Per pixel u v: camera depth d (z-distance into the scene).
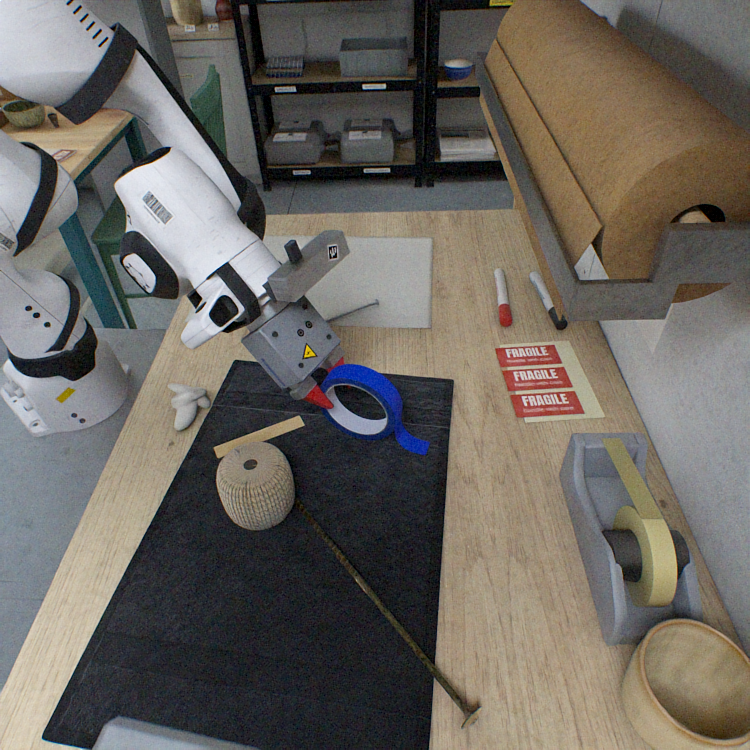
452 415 0.706
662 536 0.470
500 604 0.528
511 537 0.579
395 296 0.897
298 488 0.627
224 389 0.747
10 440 0.887
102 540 0.592
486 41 3.048
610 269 0.413
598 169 0.414
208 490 0.629
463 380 0.751
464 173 3.301
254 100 2.881
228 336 0.837
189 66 2.818
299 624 0.516
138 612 0.529
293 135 3.119
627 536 0.495
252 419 0.706
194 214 0.547
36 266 1.819
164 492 0.634
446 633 0.510
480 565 0.557
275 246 1.024
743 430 0.492
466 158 3.085
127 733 0.080
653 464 0.640
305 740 0.448
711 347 0.540
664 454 0.637
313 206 3.057
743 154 0.354
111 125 1.934
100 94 0.543
